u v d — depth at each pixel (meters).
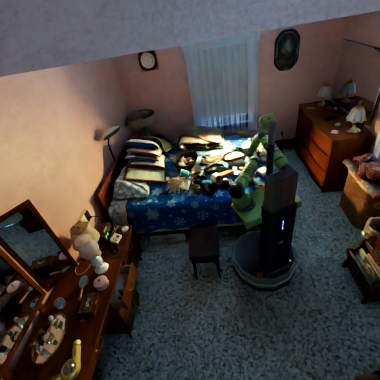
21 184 1.734
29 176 1.814
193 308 2.378
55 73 2.244
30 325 1.689
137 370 2.036
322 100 3.631
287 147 4.368
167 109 4.023
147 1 0.333
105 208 2.746
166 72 3.669
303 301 2.270
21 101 1.811
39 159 1.933
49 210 1.987
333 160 3.037
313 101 3.868
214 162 3.166
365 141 2.851
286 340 2.043
